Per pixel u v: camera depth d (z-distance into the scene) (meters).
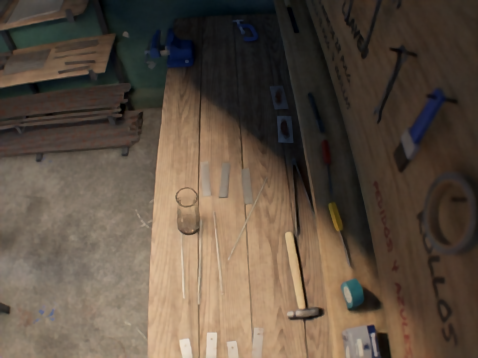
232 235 1.261
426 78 0.631
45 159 2.532
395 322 0.802
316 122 1.250
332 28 1.233
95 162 2.505
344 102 1.183
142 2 1.967
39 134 2.494
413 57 0.673
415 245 0.715
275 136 1.482
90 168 2.479
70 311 1.946
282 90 1.614
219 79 1.664
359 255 0.998
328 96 1.320
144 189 2.382
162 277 1.183
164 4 1.994
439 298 0.603
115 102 2.324
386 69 0.817
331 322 0.902
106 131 2.499
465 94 0.508
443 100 0.518
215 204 1.325
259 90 1.621
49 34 2.075
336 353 0.856
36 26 2.005
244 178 1.377
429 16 0.582
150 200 2.338
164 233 1.268
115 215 2.284
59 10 1.592
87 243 2.180
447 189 0.586
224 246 1.240
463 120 0.522
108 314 1.945
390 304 0.839
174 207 1.321
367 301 0.926
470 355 0.479
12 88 2.432
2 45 2.082
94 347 1.838
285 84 1.640
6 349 1.794
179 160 1.429
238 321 1.104
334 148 1.195
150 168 2.468
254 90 1.622
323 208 1.080
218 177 1.385
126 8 1.991
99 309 1.959
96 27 2.083
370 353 0.802
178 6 2.015
